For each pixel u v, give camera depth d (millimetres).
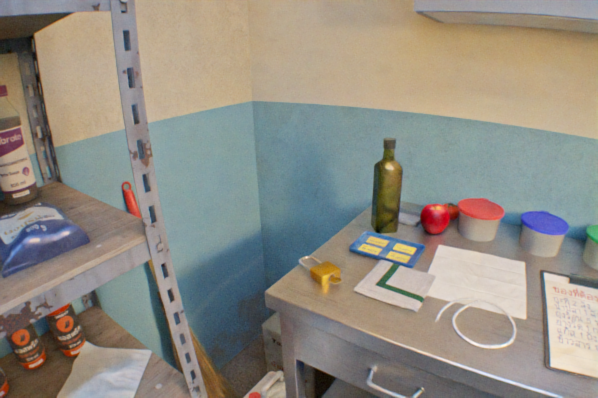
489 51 832
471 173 977
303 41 1133
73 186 840
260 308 1682
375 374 640
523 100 826
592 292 624
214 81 1168
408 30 933
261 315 1701
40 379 669
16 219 491
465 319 605
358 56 1048
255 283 1608
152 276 1118
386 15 951
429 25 895
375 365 632
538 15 570
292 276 760
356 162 1185
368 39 1010
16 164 620
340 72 1101
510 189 925
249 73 1298
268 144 1374
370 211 1055
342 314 642
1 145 591
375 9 962
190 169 1169
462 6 636
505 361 503
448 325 595
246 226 1476
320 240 1392
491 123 897
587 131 755
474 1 619
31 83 682
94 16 773
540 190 875
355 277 749
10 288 379
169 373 722
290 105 1254
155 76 975
